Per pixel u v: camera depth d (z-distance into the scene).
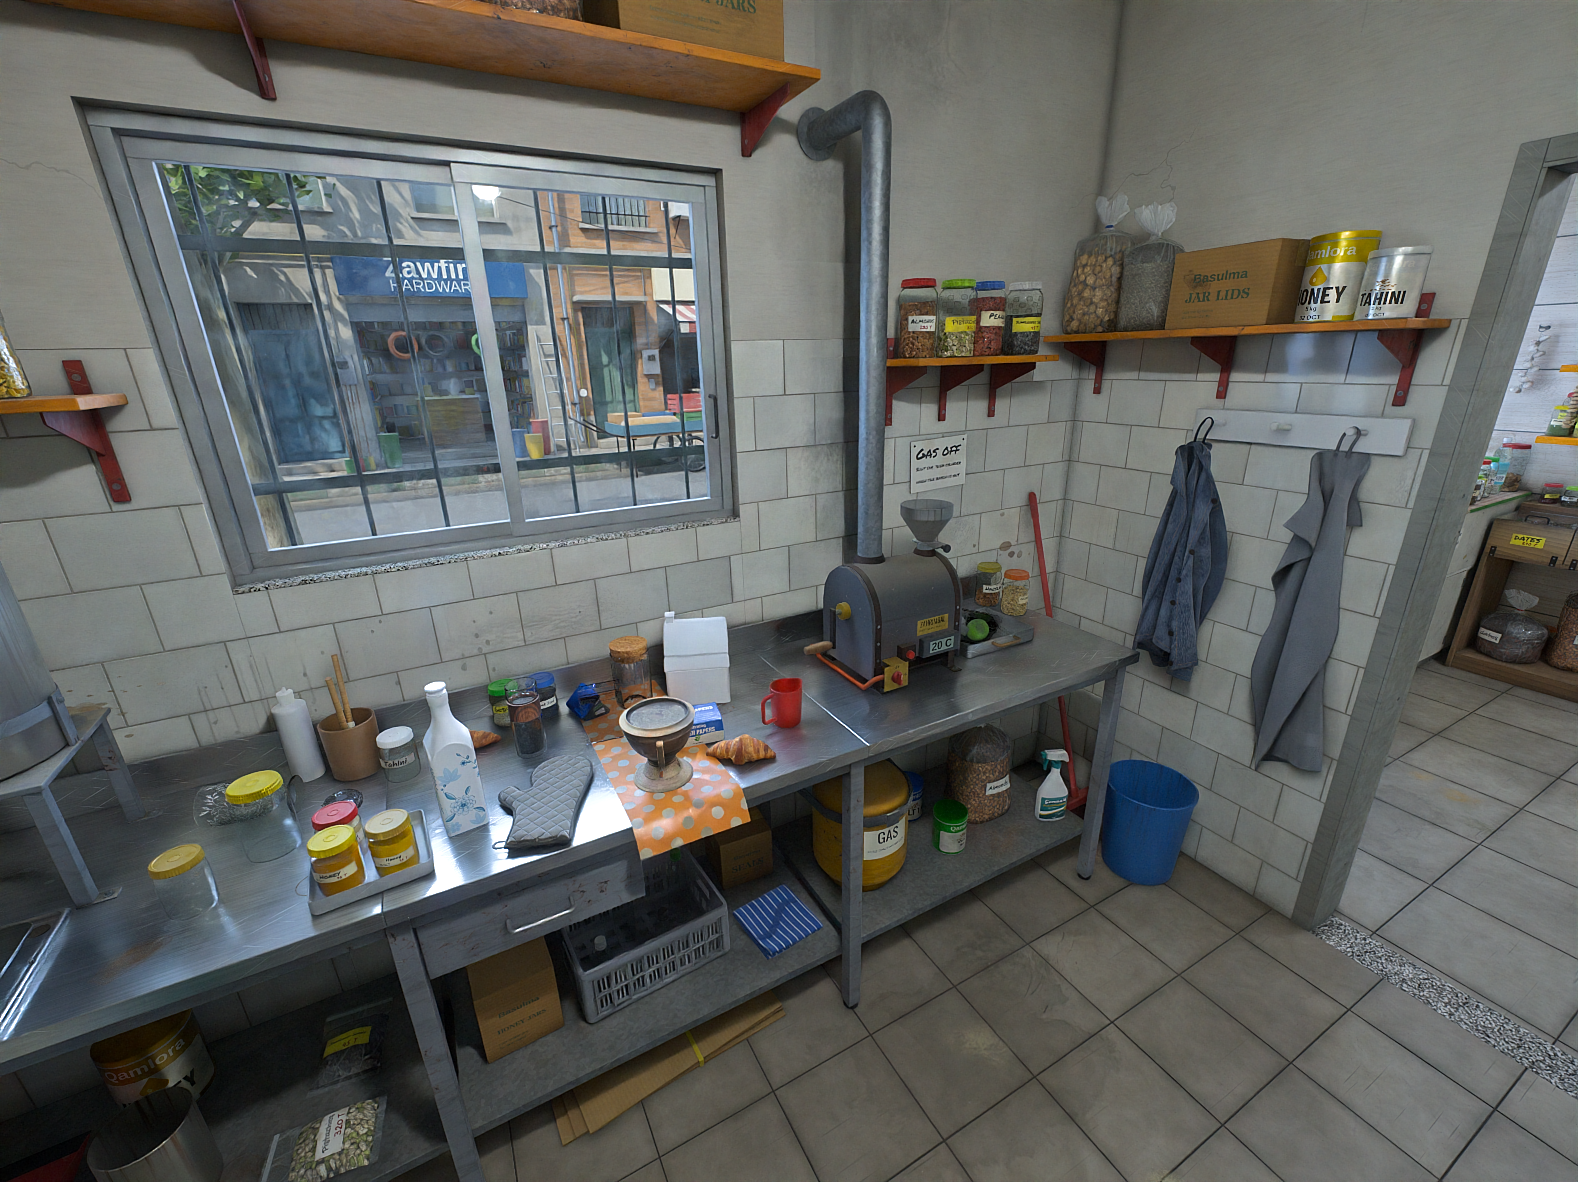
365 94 1.303
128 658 1.377
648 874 1.976
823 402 1.983
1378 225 1.650
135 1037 1.430
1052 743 2.908
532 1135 1.604
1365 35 1.608
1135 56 2.082
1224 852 2.304
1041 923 2.160
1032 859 2.434
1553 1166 1.492
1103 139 2.204
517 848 1.262
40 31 1.091
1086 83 2.108
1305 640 1.832
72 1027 0.962
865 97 1.516
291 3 1.091
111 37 1.129
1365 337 1.712
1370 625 1.815
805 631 2.176
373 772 1.513
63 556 1.284
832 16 1.681
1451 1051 1.739
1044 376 2.380
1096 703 2.663
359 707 1.543
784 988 1.960
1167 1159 1.524
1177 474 2.012
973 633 2.063
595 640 1.852
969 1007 1.889
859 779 1.640
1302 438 1.858
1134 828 2.236
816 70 1.437
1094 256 2.105
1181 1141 1.557
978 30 1.881
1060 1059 1.748
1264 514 1.997
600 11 1.321
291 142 1.306
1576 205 3.366
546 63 1.334
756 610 2.078
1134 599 2.430
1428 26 1.513
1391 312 1.508
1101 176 2.244
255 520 1.477
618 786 1.448
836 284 1.894
